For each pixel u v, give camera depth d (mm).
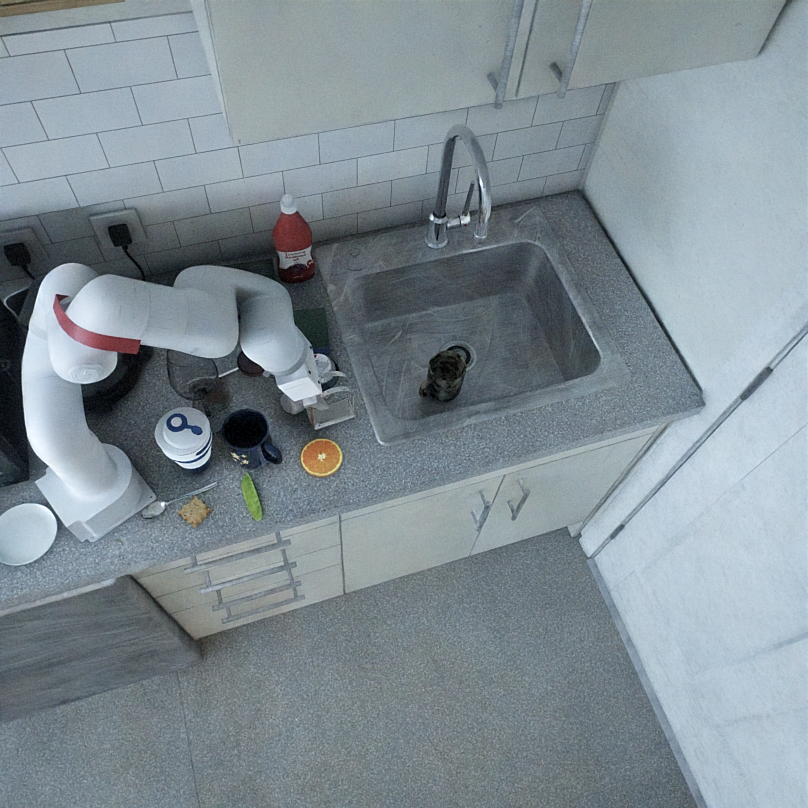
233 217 1442
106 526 1219
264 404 1373
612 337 1501
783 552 1345
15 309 1213
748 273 1250
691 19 988
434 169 1503
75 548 1215
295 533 1440
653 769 1932
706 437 1488
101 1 1006
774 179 1142
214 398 1372
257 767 1876
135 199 1329
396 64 902
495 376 1638
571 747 1946
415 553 1838
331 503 1283
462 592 2135
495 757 1922
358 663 2019
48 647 1439
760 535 1416
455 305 1729
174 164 1290
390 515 1527
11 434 1215
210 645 2018
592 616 2124
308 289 1514
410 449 1345
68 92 1116
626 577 2015
